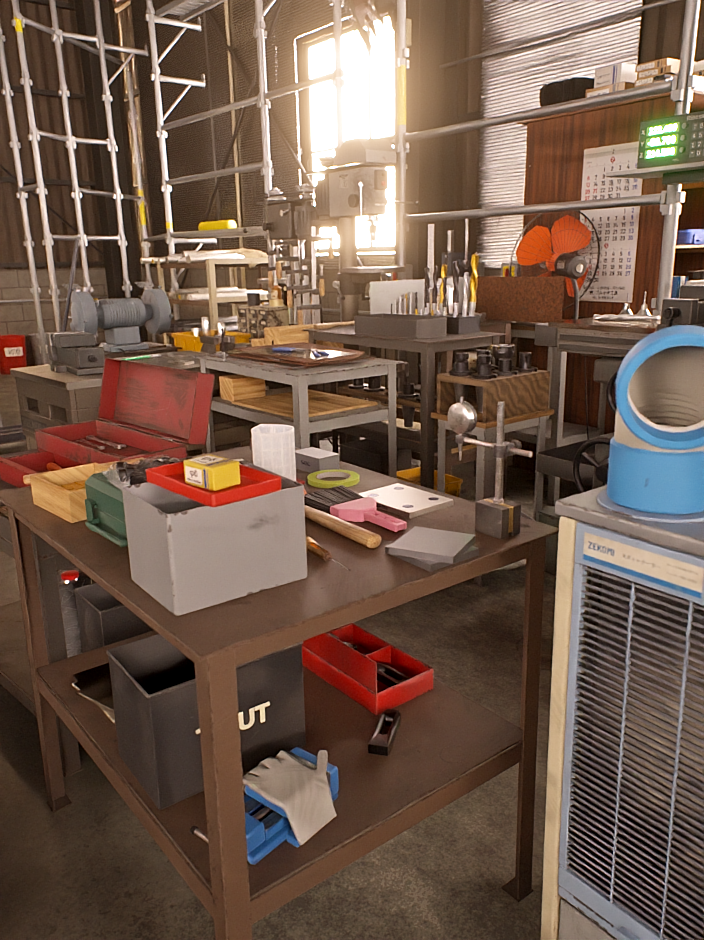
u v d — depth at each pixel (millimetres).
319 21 6571
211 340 4180
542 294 3827
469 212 4204
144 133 9402
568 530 1149
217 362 3351
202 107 8266
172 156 8970
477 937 1574
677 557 1019
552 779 1269
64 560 1969
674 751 1085
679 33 4418
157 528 1131
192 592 1142
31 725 2315
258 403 3285
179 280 9405
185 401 2505
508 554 1415
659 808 1118
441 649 2693
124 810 1951
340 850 1297
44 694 1835
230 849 1146
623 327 3010
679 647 1103
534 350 4649
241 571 1185
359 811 1375
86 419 3288
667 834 1127
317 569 1295
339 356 3072
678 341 911
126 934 1601
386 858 1777
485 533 1438
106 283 10234
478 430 3032
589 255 4239
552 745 1255
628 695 1135
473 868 1744
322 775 1353
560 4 4817
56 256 9882
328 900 1668
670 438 968
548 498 4178
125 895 1696
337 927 1602
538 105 5057
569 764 1234
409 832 1853
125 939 1590
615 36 4579
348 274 4609
